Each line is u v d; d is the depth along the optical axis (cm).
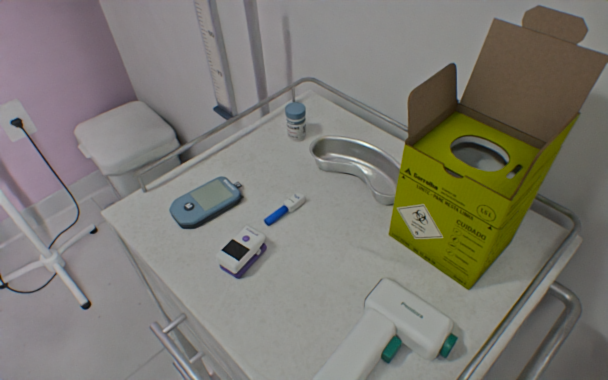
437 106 47.8
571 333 73.1
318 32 77.1
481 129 49.2
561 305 71.2
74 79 151.1
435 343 44.8
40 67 141.7
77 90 153.7
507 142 47.6
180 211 60.2
